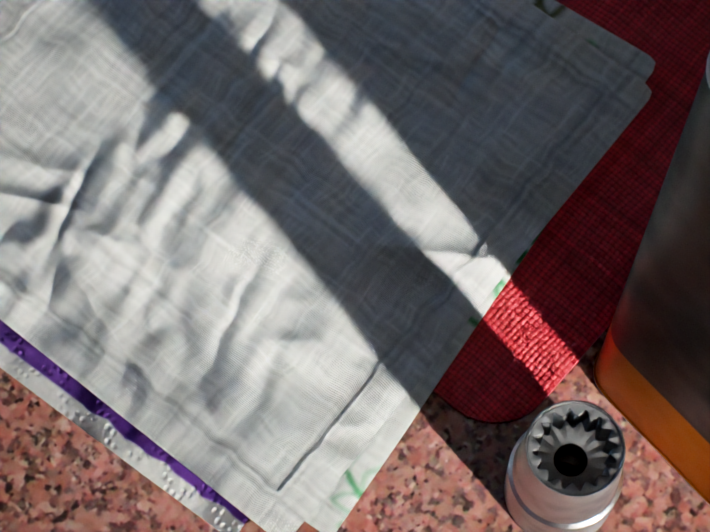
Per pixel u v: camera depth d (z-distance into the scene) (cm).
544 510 48.2
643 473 51.4
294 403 51.7
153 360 52.2
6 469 51.6
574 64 55.2
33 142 54.5
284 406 51.7
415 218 53.4
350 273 52.9
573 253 53.5
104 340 52.4
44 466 51.6
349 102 54.8
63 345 52.4
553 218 53.9
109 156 54.3
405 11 55.8
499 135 54.4
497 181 53.8
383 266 52.9
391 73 55.1
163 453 51.4
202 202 53.7
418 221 53.4
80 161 54.3
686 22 56.1
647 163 54.5
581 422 48.5
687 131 37.0
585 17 56.2
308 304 52.6
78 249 53.4
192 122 54.5
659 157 54.6
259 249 53.2
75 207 53.8
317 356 52.1
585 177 54.4
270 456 51.2
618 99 54.9
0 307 52.8
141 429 51.5
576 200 54.1
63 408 51.9
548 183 53.9
